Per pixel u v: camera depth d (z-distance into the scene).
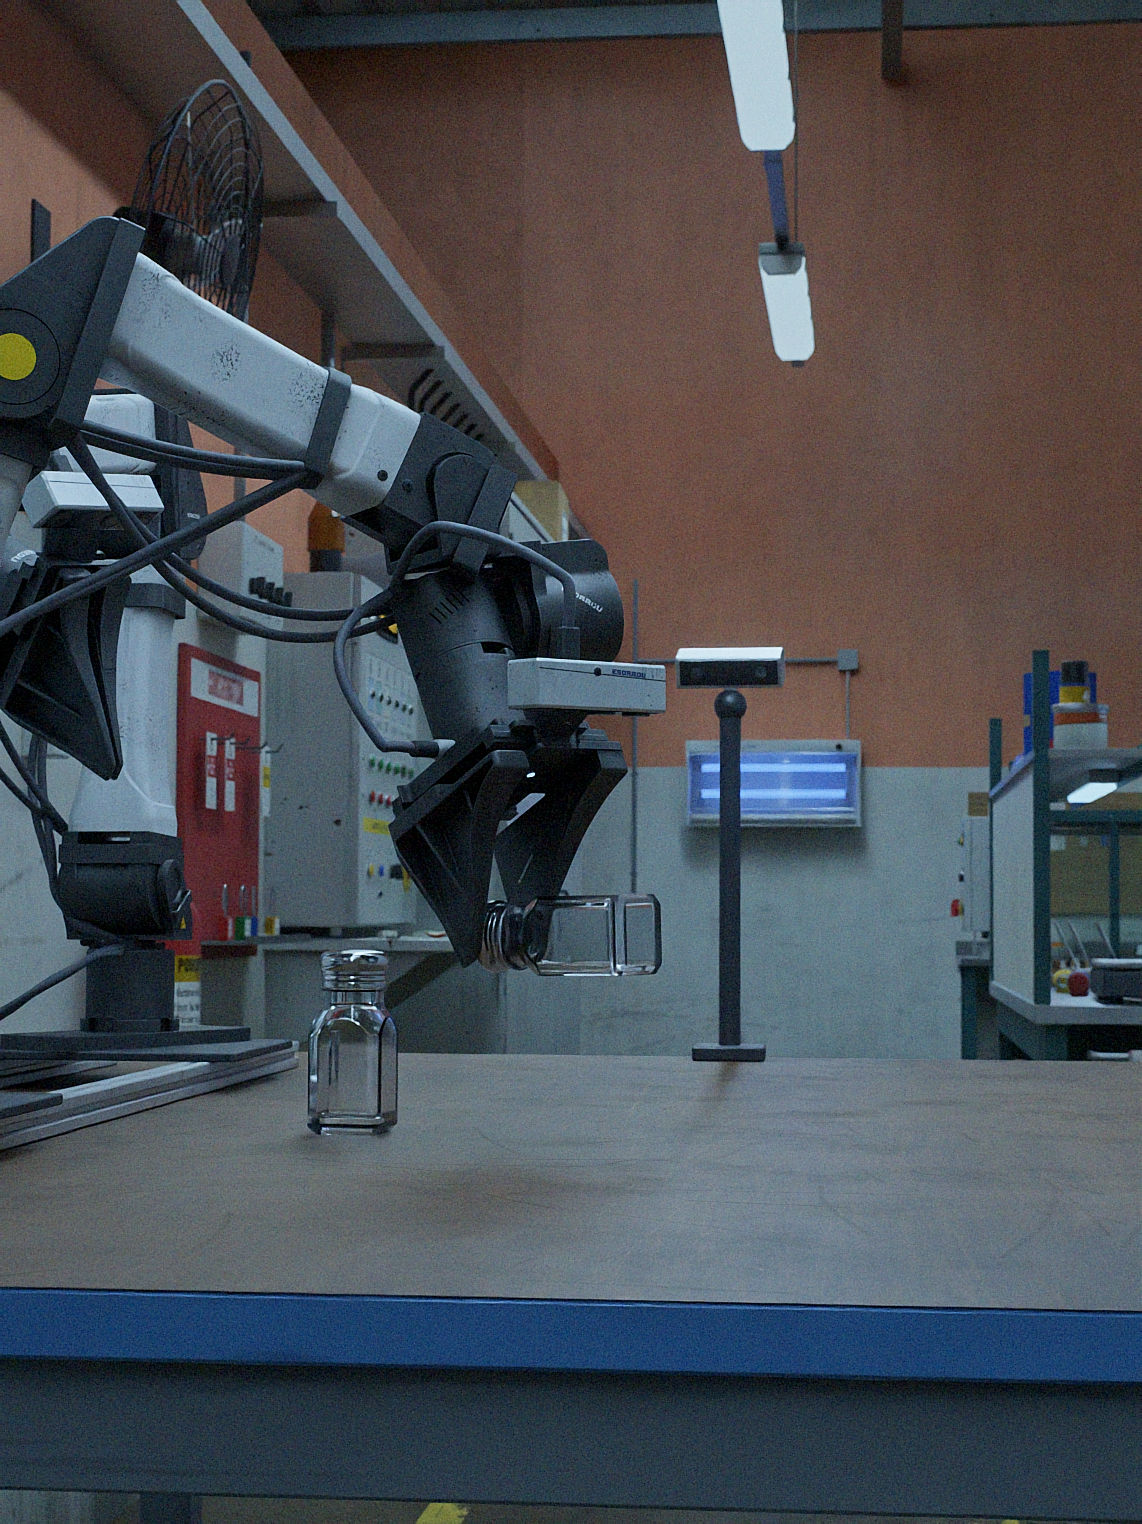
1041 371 10.670
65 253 1.339
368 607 1.438
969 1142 1.434
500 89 10.998
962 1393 0.841
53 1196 1.138
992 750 6.587
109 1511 4.409
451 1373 0.859
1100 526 10.606
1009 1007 6.062
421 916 6.336
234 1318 0.857
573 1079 1.955
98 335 1.337
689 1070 2.075
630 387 10.861
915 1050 10.571
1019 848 5.454
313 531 5.659
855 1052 10.598
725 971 2.230
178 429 1.874
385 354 6.360
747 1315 0.840
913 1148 1.396
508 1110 1.646
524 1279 0.889
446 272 10.979
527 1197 1.145
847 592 10.709
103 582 1.353
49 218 4.071
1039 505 10.639
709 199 10.868
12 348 1.324
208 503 5.080
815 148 10.829
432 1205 1.112
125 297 1.364
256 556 5.084
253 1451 0.864
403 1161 1.306
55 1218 1.057
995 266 10.716
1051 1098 1.783
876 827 10.640
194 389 1.388
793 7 10.590
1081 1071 2.093
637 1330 0.843
